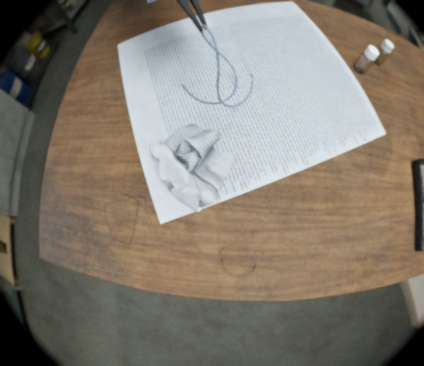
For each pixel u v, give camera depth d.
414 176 0.387
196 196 0.369
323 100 0.428
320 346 1.070
